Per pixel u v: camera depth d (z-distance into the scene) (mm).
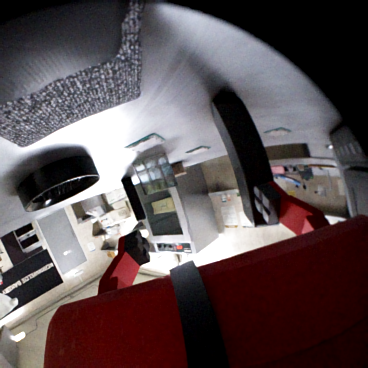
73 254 5066
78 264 5201
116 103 57
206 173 1698
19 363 2890
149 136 132
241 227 1703
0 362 2253
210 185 1761
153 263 3537
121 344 63
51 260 4766
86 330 77
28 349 3259
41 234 4064
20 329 4328
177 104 71
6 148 70
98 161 176
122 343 63
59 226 4696
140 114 84
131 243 100
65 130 81
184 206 1624
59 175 132
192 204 1680
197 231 1788
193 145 192
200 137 154
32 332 3905
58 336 88
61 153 116
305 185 682
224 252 2139
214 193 1626
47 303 4949
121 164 224
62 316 94
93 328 75
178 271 61
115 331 67
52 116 52
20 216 282
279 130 80
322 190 456
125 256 101
